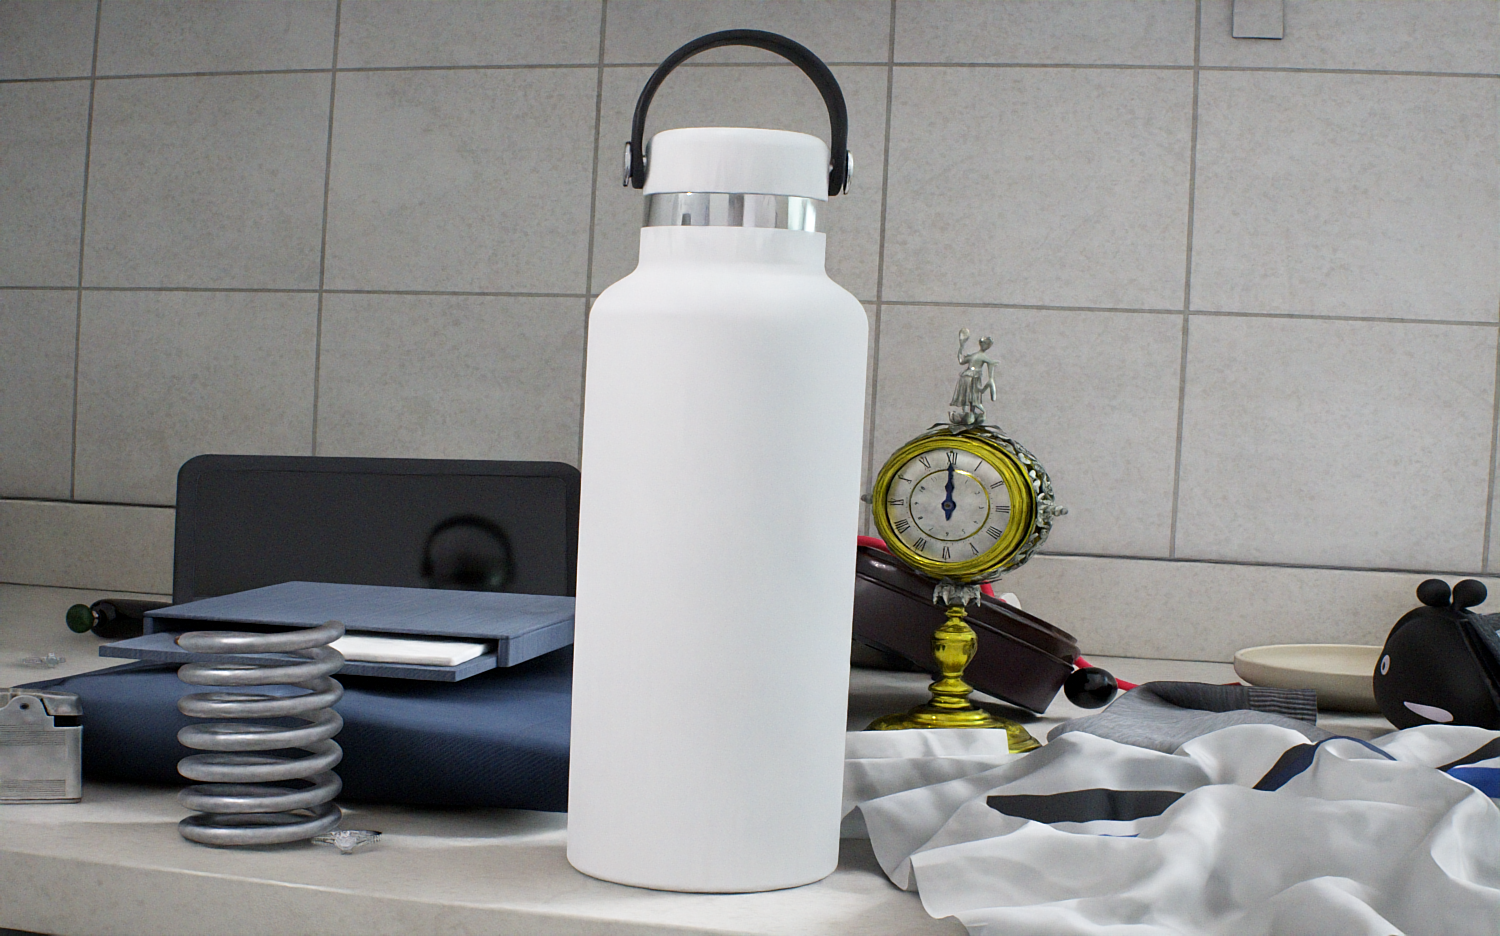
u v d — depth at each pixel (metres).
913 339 1.194
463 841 0.681
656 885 0.625
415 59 1.254
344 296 1.276
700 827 0.621
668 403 0.613
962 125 1.178
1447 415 1.125
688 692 0.618
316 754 0.662
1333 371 1.139
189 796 0.657
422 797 0.709
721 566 0.615
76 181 1.316
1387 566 1.139
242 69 1.283
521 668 0.873
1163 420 1.163
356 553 1.060
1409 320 1.127
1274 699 0.920
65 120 1.315
